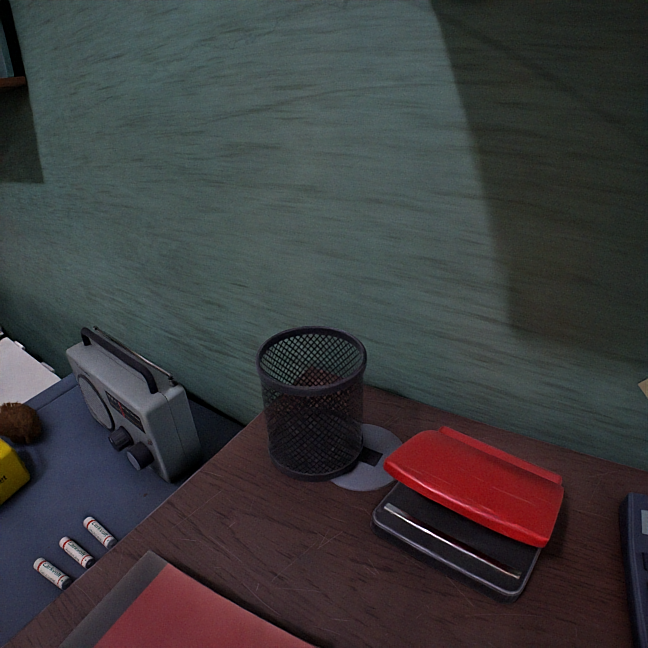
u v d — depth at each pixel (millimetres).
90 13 408
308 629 215
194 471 499
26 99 562
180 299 543
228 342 526
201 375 599
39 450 514
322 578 247
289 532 279
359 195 342
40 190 653
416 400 405
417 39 260
